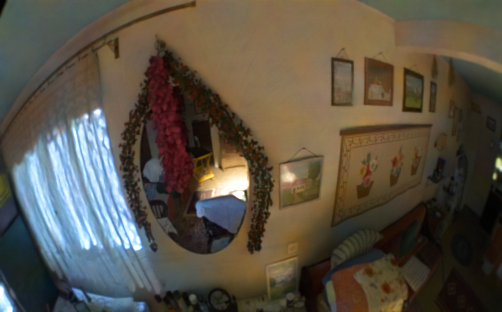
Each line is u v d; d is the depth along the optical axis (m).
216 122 0.779
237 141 0.828
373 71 0.904
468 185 1.666
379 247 1.331
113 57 0.601
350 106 0.957
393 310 0.736
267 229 1.110
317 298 1.187
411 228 1.330
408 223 1.415
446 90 1.181
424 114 1.162
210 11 0.657
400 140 1.148
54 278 0.867
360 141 1.044
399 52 0.900
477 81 0.779
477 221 1.373
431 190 1.691
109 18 0.515
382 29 0.823
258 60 0.780
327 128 0.971
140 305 0.949
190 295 1.195
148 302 1.158
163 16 0.611
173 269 1.074
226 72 0.770
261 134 0.902
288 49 0.788
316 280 1.204
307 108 0.907
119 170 0.724
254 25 0.720
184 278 1.120
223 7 0.662
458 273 1.015
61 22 0.269
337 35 0.801
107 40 0.559
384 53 0.884
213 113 0.742
